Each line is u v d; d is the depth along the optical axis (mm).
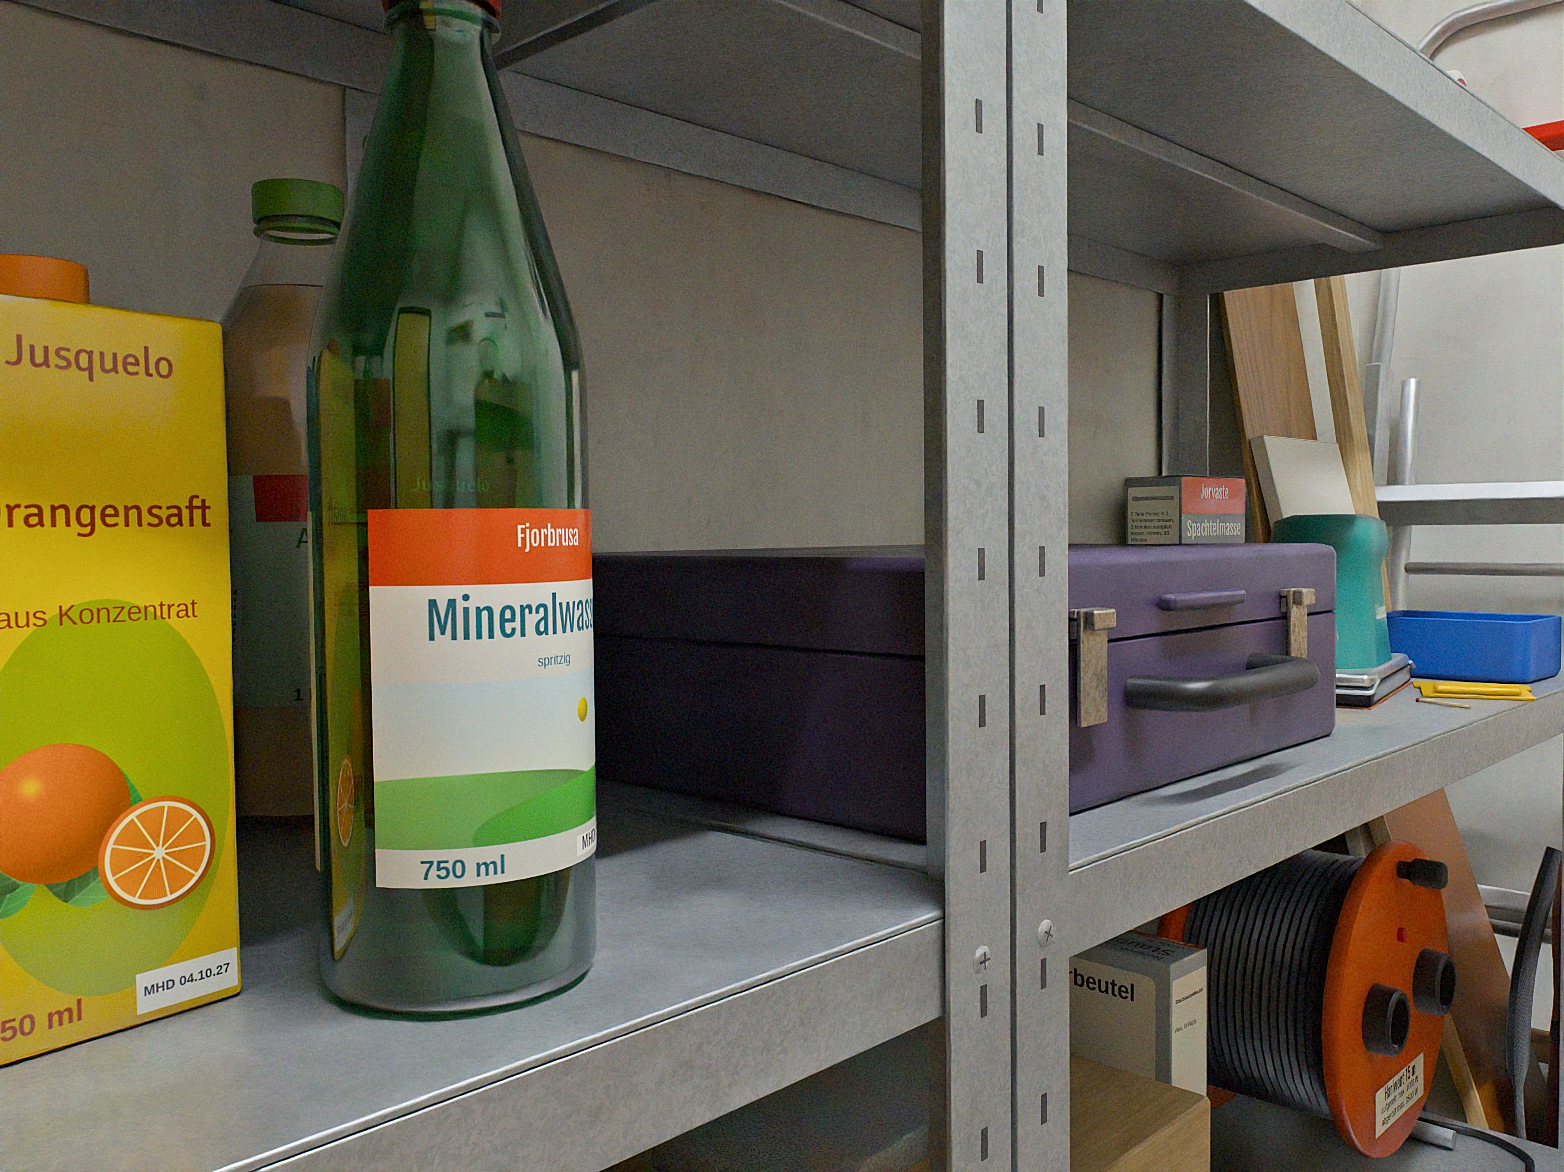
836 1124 721
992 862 453
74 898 328
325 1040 332
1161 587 630
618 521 843
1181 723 647
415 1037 333
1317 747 751
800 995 389
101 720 333
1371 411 1634
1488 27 1627
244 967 389
